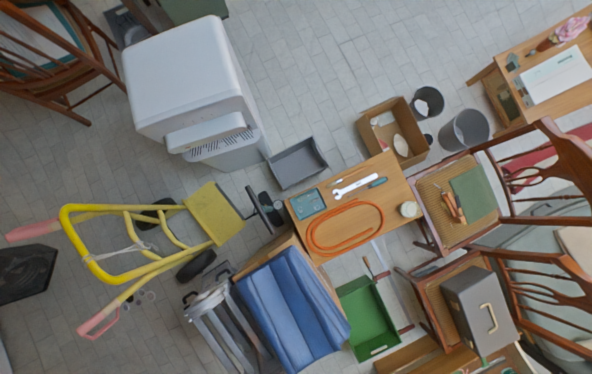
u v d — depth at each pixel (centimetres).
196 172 194.7
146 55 91.6
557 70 147.0
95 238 193.9
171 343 192.2
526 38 196.1
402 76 195.6
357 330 191.0
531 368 148.7
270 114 195.3
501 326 126.1
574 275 102.3
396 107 185.5
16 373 192.1
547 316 122.4
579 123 194.6
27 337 192.6
